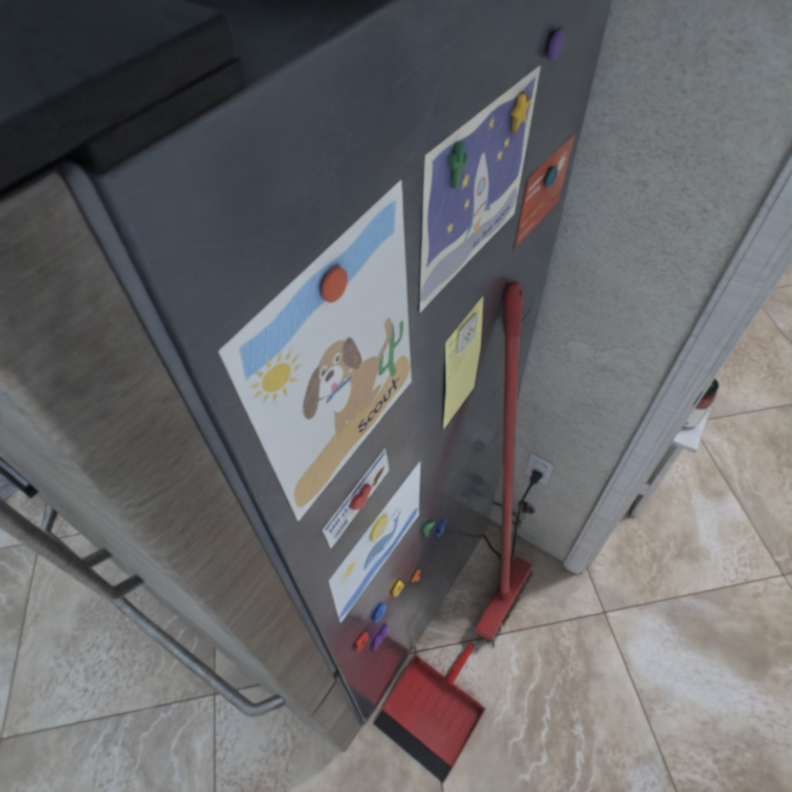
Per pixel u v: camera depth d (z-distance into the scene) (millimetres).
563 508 1691
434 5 411
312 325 462
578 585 1875
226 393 408
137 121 265
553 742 1615
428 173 512
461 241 644
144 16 279
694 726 1628
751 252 859
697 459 2140
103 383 312
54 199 247
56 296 267
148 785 1585
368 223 465
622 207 946
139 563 656
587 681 1705
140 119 265
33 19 281
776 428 2210
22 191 237
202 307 350
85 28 273
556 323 1206
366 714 1550
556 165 814
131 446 351
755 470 2105
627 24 766
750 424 2225
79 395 302
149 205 287
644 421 1234
